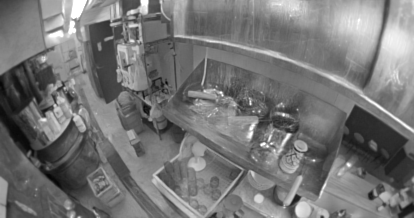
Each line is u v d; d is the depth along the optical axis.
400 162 1.121
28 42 0.292
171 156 2.207
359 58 0.197
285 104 0.674
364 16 0.141
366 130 1.902
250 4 0.306
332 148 0.534
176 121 0.767
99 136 2.349
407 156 0.972
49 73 2.306
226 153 0.626
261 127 0.770
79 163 1.321
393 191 0.614
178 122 0.758
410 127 0.120
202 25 0.429
